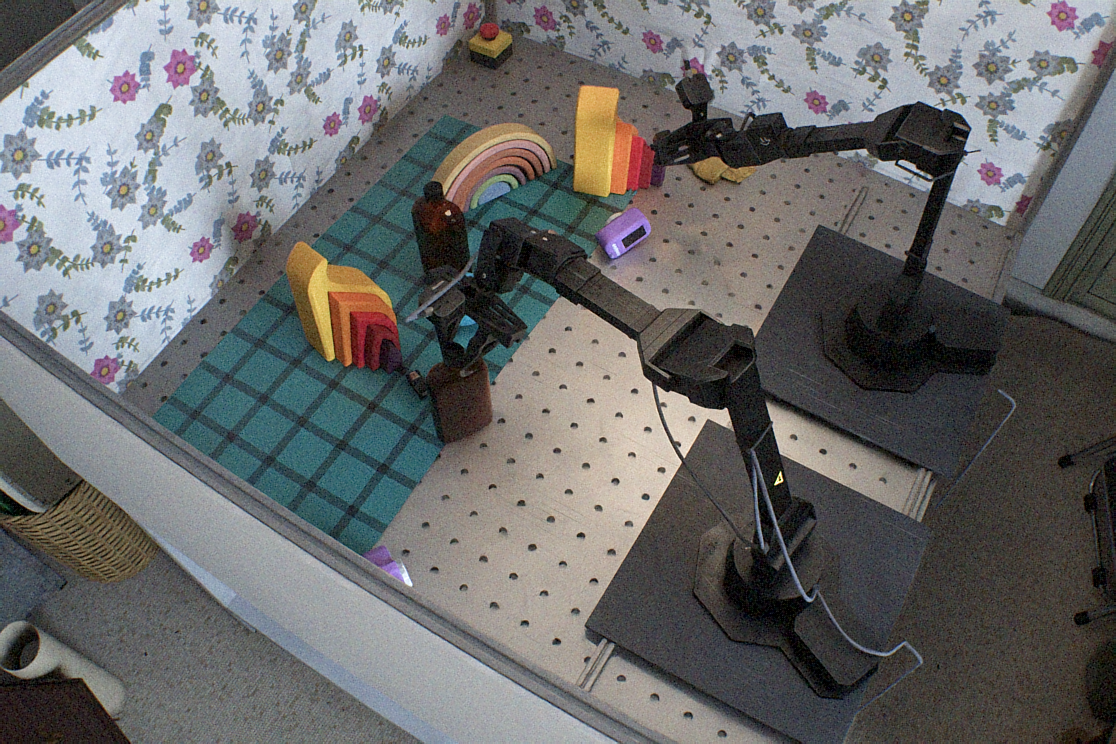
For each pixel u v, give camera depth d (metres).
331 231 1.631
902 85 1.544
